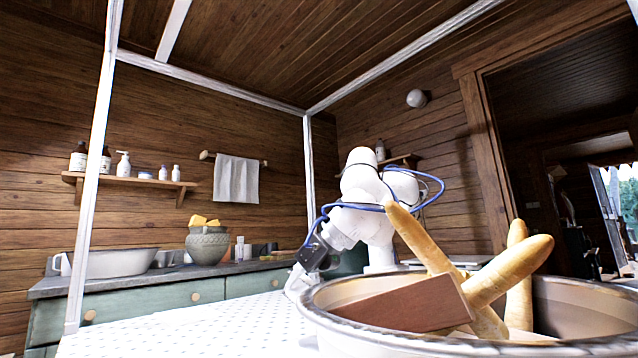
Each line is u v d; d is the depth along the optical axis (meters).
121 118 1.572
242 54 1.906
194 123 1.869
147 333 0.633
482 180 1.755
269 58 1.965
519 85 2.518
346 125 2.798
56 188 1.319
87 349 0.547
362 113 2.647
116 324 0.720
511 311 0.355
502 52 1.743
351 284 0.432
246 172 1.933
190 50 1.836
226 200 1.785
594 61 2.194
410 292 0.270
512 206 1.655
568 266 3.399
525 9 1.633
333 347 0.237
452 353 0.153
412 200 0.708
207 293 1.191
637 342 0.144
